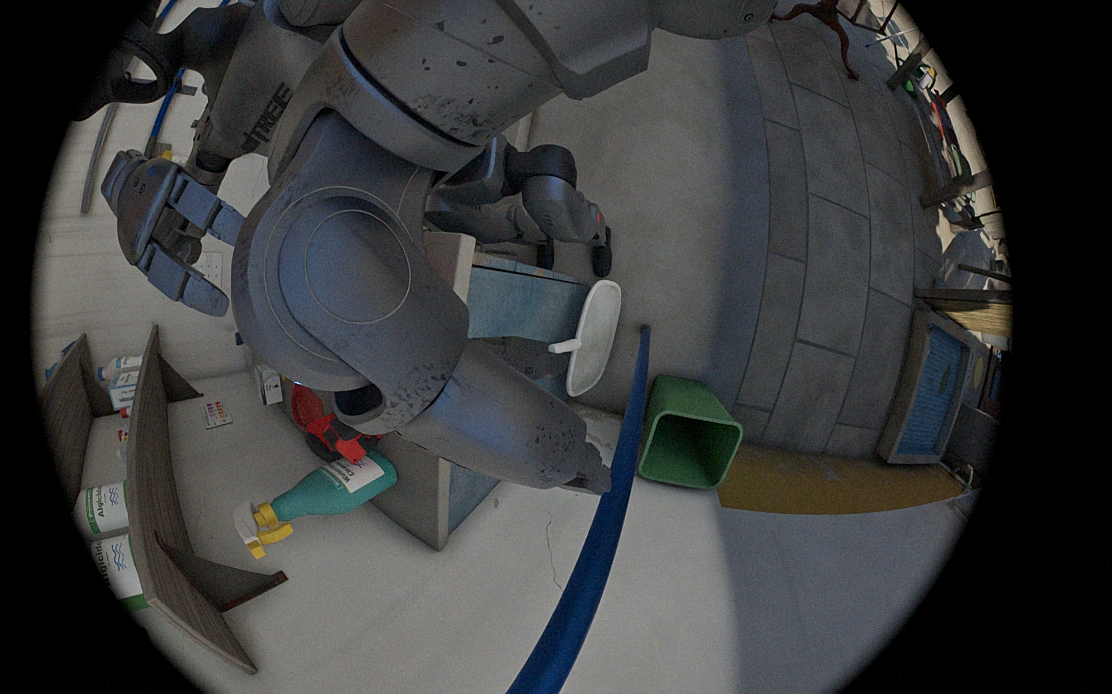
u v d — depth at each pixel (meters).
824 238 0.647
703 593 0.272
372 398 0.090
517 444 0.086
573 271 1.107
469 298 0.349
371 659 0.136
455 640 0.207
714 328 0.893
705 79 0.765
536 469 0.091
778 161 0.698
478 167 0.383
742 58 0.650
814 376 0.703
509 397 0.091
